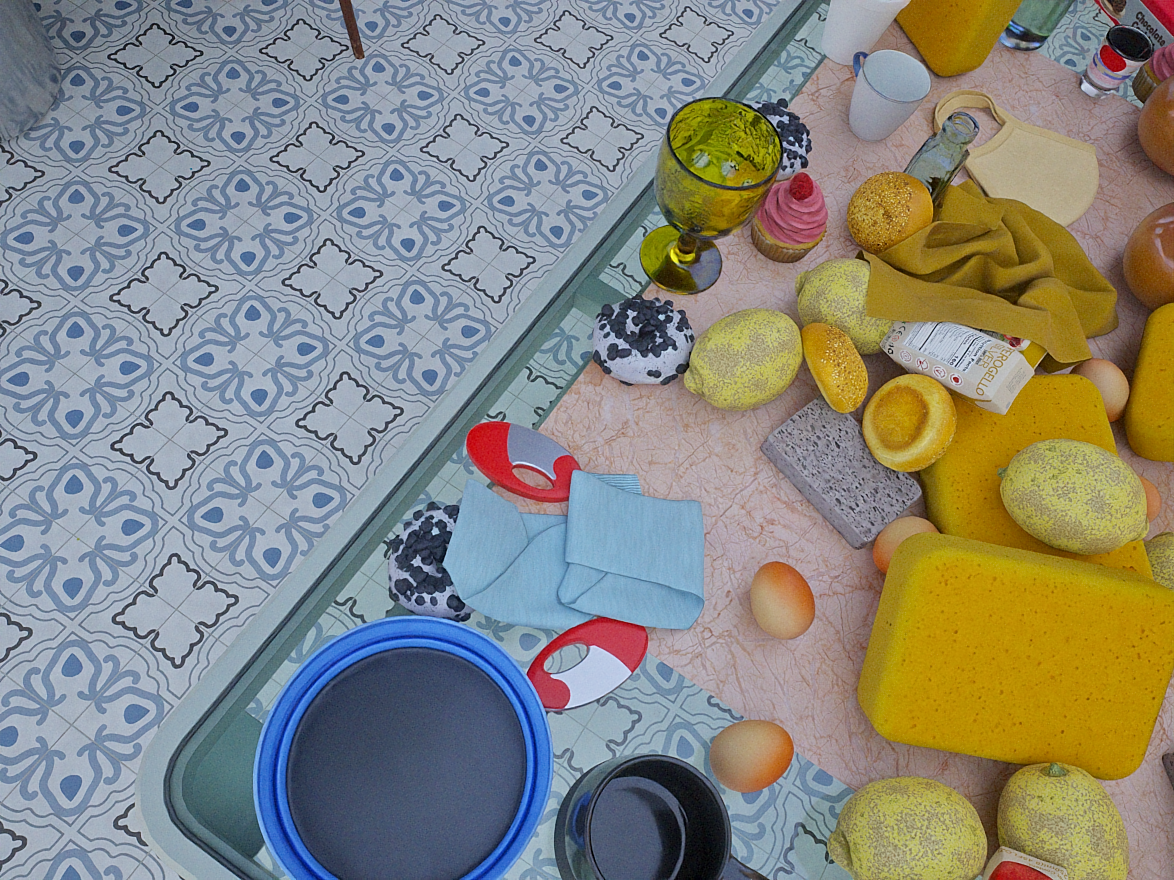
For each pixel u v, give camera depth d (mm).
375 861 568
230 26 1882
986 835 630
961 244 815
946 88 949
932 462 686
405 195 1761
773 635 649
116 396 1505
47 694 1299
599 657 636
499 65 1942
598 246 797
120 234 1636
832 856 581
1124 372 821
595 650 638
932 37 934
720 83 904
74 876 1210
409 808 582
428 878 569
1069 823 566
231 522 1442
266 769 568
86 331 1547
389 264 1689
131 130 1736
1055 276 855
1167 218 806
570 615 638
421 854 573
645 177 839
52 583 1365
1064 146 917
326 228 1704
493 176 1812
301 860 556
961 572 589
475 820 586
